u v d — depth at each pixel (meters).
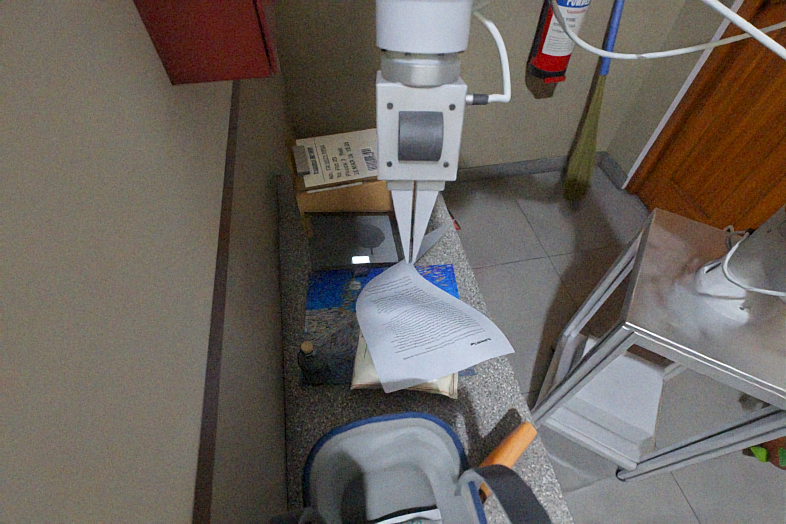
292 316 0.655
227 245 0.413
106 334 0.189
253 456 0.387
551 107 1.856
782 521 1.188
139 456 0.200
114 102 0.231
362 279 0.700
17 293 0.142
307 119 1.652
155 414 0.222
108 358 0.188
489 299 1.663
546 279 1.732
